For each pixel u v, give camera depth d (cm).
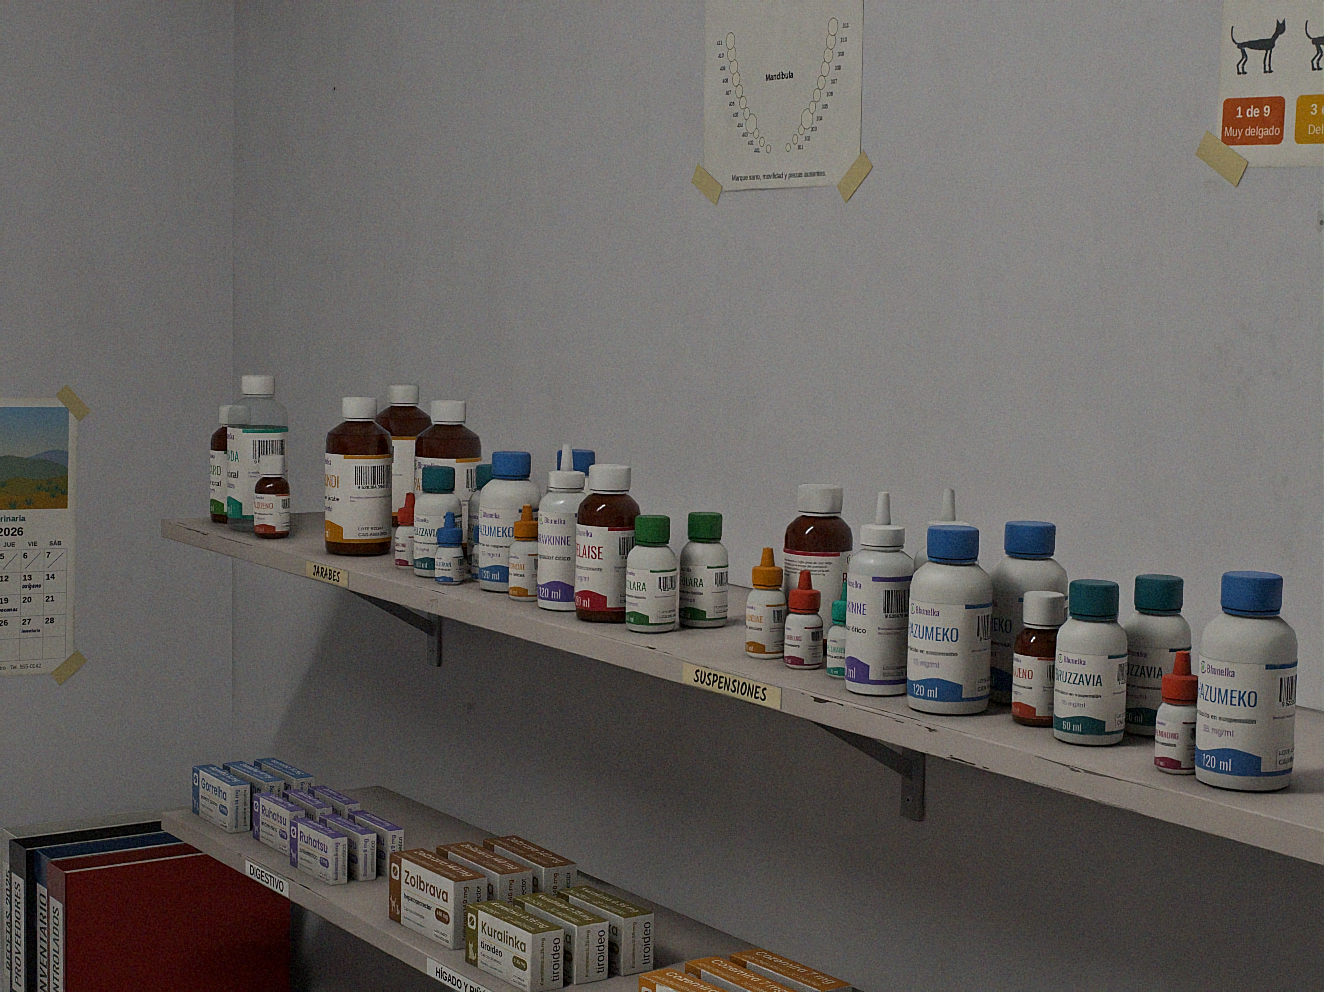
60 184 264.3
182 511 276.4
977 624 139.7
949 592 139.1
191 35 271.4
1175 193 153.1
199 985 256.2
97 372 268.8
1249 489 148.8
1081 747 131.8
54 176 263.8
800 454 187.4
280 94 264.5
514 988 181.9
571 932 183.1
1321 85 142.8
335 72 252.9
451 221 233.0
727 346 195.1
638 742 208.6
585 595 173.0
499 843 203.7
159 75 269.7
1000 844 169.6
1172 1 152.6
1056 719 133.1
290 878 212.5
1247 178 148.0
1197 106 151.2
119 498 271.8
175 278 273.1
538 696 222.7
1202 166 151.0
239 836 227.3
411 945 192.7
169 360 273.7
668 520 168.8
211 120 273.8
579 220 213.3
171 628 277.0
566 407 216.5
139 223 270.0
